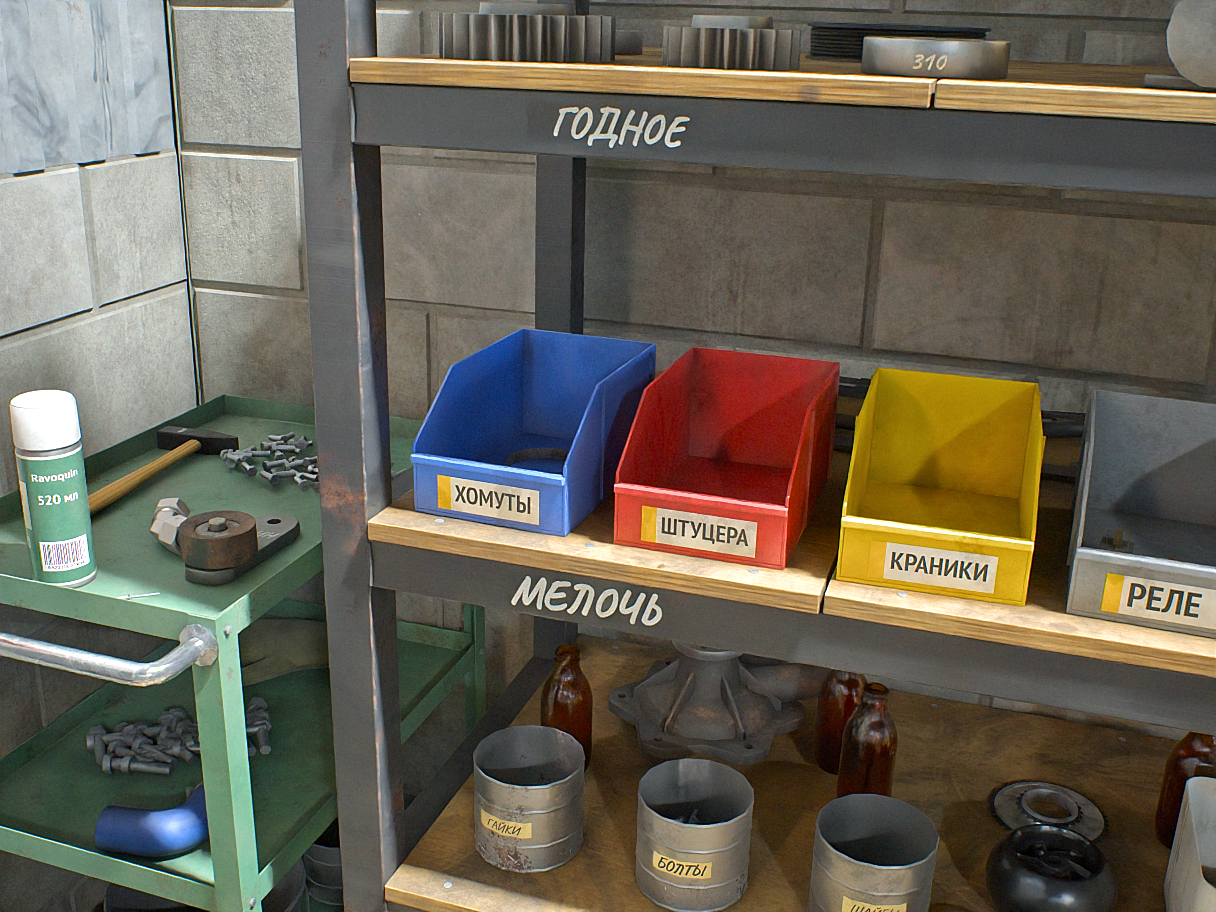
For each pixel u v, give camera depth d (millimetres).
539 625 1750
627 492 1074
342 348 1095
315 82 1025
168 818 1384
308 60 1021
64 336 1641
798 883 1287
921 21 1439
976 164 879
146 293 1792
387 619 1206
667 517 1075
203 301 1877
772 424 1270
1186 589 950
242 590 1314
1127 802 1430
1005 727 1579
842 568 1035
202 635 1191
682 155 945
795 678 1537
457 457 1224
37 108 1542
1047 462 1327
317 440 1133
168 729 1606
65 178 1604
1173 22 840
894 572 1023
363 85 1012
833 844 1269
